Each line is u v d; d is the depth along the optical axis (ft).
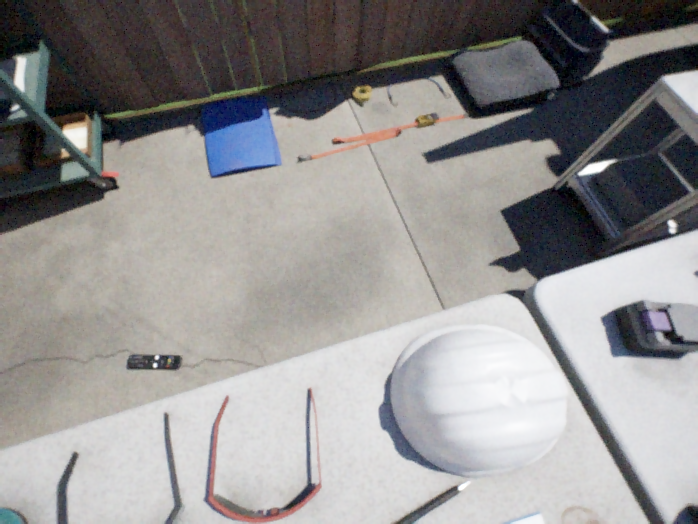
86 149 4.769
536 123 5.923
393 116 5.925
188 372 4.007
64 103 5.231
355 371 1.750
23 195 5.047
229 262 4.640
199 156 5.442
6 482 1.513
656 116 6.062
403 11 5.570
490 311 1.906
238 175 5.292
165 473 1.540
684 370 1.787
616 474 1.575
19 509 1.471
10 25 4.196
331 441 1.609
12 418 3.758
